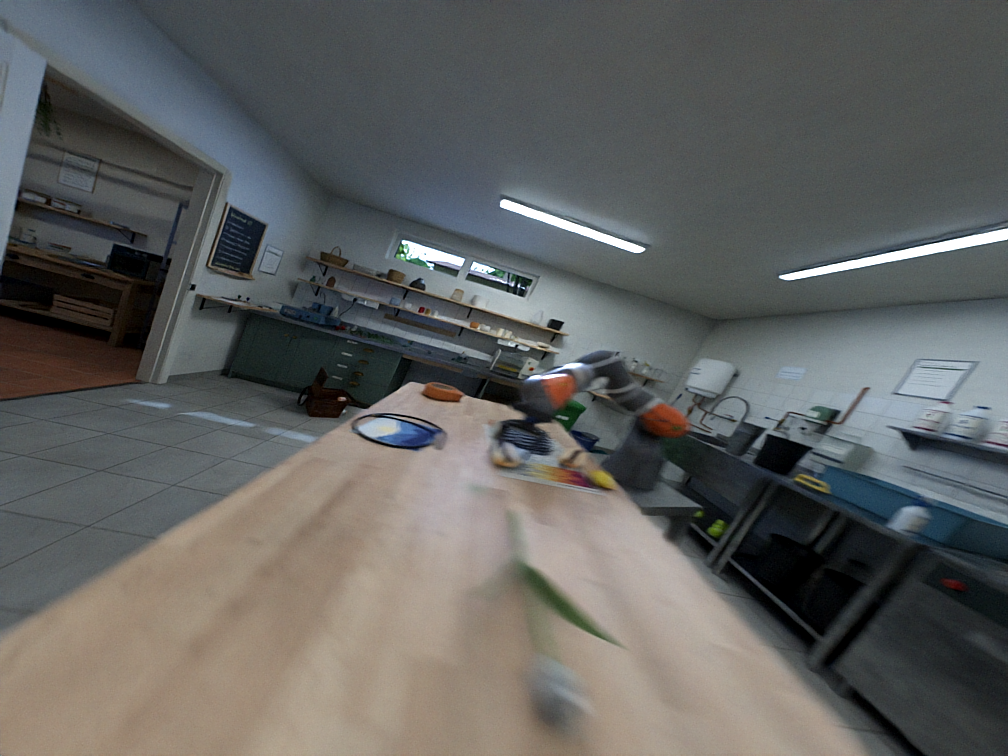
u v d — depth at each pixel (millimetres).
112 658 228
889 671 1144
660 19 867
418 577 377
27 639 225
